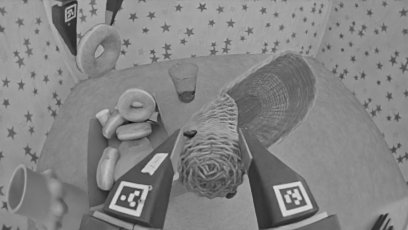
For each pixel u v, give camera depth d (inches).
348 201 8.33
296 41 28.56
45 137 13.76
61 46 17.33
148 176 2.81
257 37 27.10
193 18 22.37
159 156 3.51
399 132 8.30
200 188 4.39
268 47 29.30
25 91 9.27
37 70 11.79
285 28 25.77
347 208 7.81
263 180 2.70
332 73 26.92
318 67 28.19
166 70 25.12
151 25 21.69
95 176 9.04
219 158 4.40
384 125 12.52
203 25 23.73
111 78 24.46
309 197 2.05
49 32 12.86
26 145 8.78
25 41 7.30
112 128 12.45
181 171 4.73
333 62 25.84
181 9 20.68
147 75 24.24
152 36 23.32
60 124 16.27
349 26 16.99
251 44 28.27
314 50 30.87
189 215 9.99
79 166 12.05
